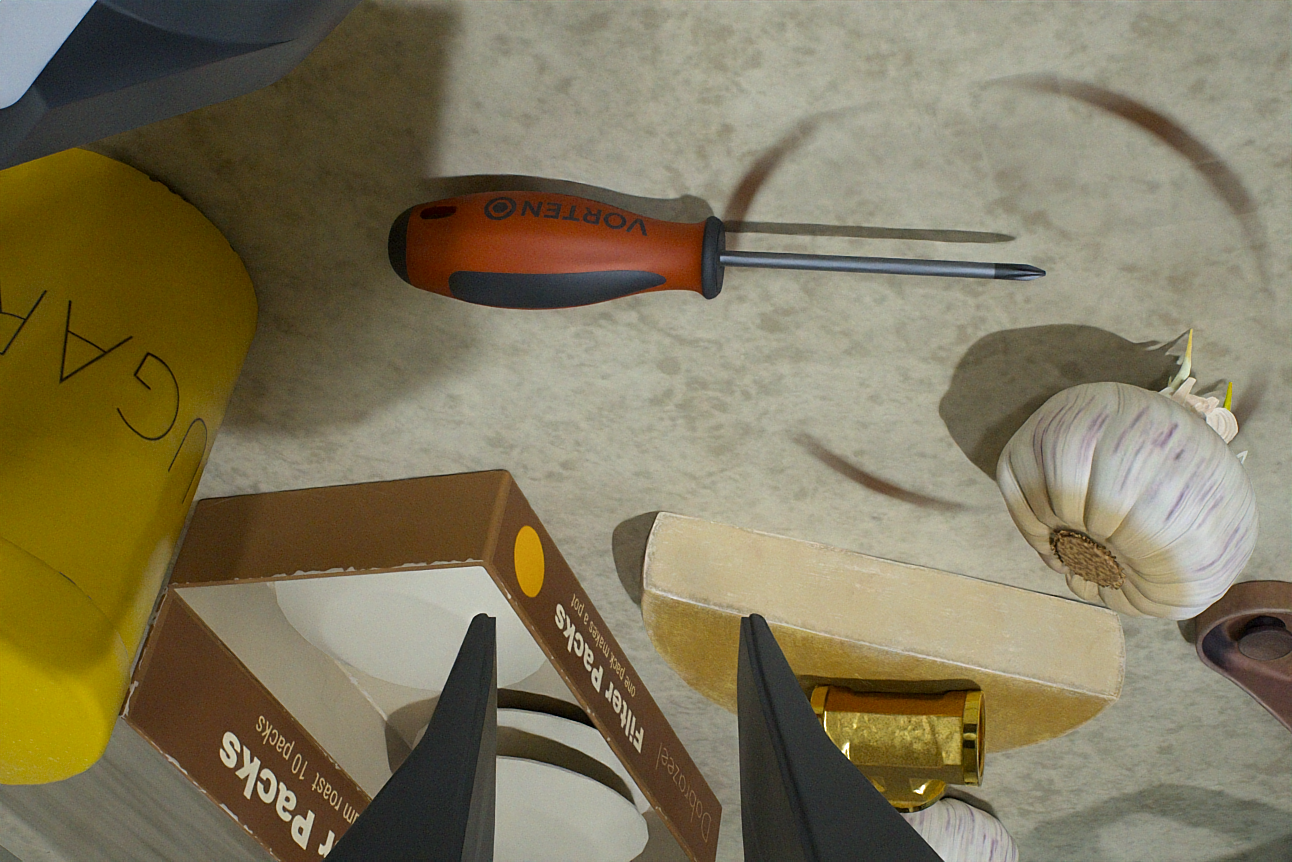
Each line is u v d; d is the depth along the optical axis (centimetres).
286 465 48.3
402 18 34.8
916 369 40.9
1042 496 37.3
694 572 46.2
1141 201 35.6
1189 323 38.2
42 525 34.0
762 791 20.3
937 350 40.3
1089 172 35.2
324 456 47.7
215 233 40.4
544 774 54.3
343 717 56.8
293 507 48.7
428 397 44.8
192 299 39.2
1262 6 31.2
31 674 33.6
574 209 36.6
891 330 40.0
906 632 46.1
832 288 39.2
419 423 45.8
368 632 50.9
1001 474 38.8
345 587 49.3
